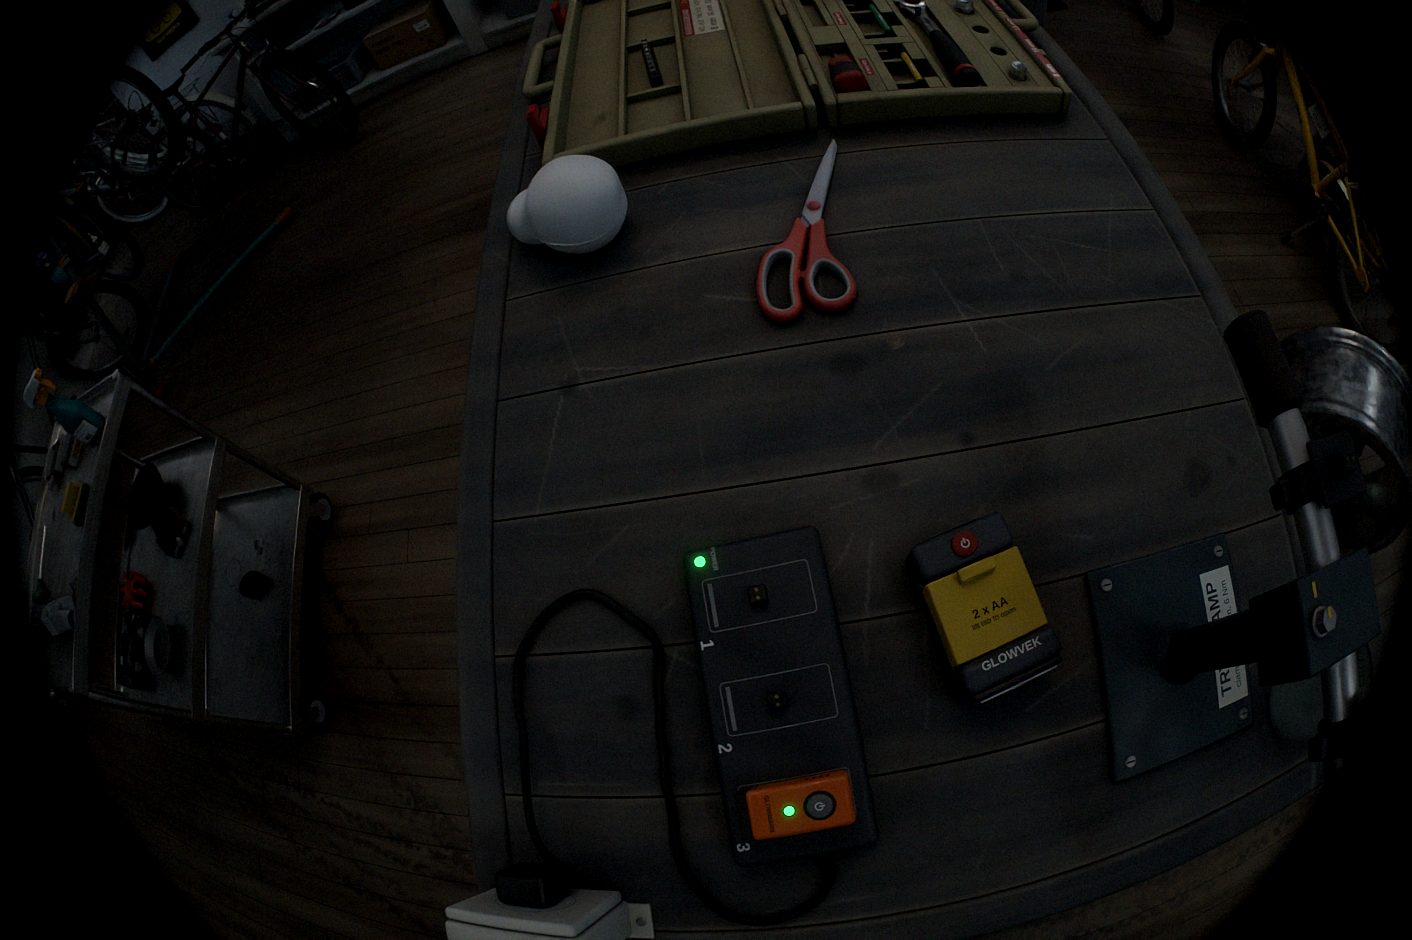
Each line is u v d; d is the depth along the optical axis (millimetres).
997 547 357
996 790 329
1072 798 314
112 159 1305
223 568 1391
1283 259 1311
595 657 411
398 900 1114
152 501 1127
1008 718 346
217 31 2045
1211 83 1643
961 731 349
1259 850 776
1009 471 406
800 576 388
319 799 1244
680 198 552
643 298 514
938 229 491
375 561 1474
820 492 427
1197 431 384
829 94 527
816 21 620
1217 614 327
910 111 530
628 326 506
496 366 518
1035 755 332
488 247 577
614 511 448
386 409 1651
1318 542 180
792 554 394
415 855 1161
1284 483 195
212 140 2163
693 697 390
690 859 347
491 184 1939
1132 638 339
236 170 2661
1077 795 314
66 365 1826
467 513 469
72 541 727
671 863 348
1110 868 285
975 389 433
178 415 997
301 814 1232
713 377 474
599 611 422
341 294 1898
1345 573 160
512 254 566
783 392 459
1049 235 471
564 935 259
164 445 1876
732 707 364
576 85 656
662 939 325
